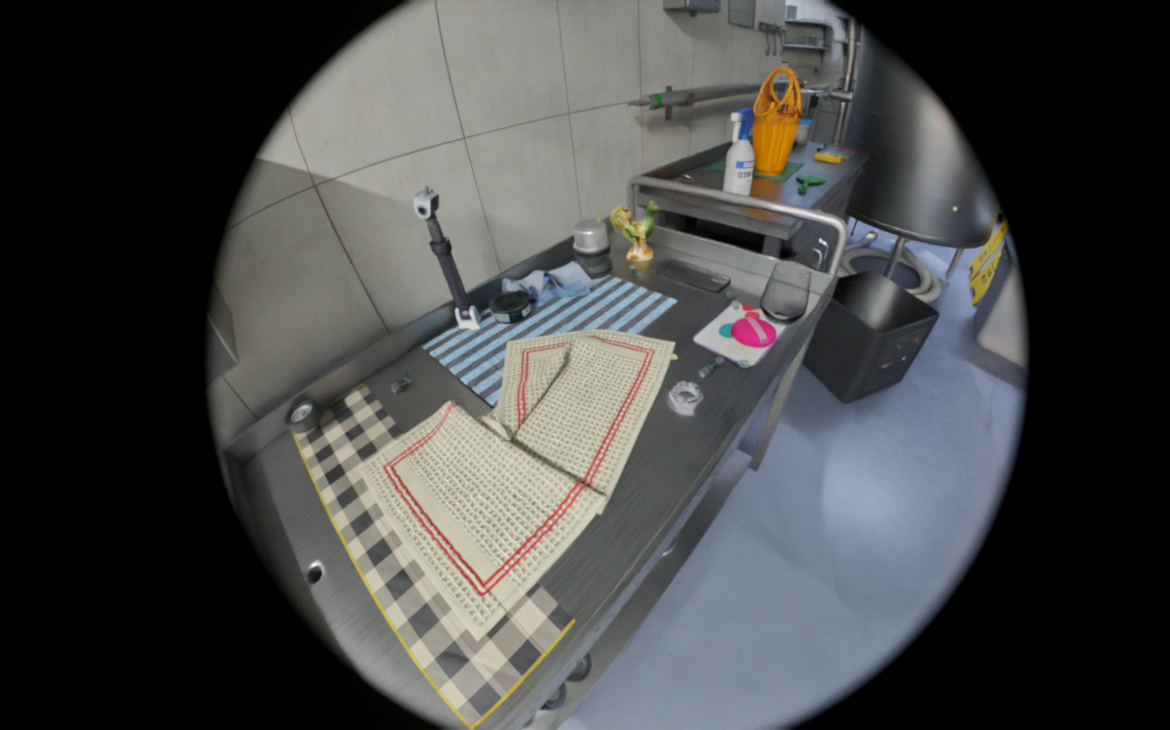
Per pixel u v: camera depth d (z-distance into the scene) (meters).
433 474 0.487
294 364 0.582
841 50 3.750
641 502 0.444
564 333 0.695
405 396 0.608
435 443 0.522
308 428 0.526
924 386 1.547
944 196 1.483
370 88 0.501
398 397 0.607
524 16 0.631
